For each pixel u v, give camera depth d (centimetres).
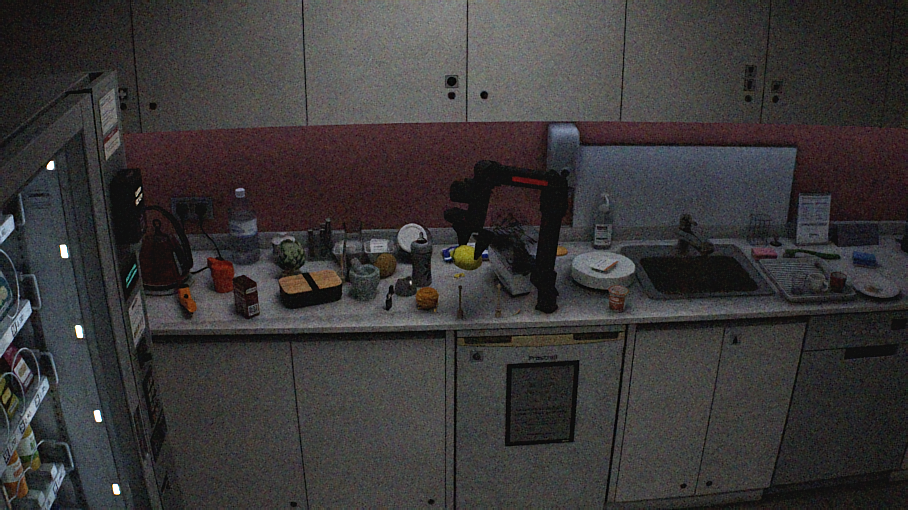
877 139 329.4
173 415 290.7
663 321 284.7
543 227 276.4
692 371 295.9
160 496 200.9
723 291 313.7
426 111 282.0
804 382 301.5
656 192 331.7
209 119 278.2
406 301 293.9
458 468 304.6
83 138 156.8
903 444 318.7
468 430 298.1
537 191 330.5
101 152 167.3
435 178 326.0
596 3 270.6
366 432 297.5
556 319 282.6
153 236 293.1
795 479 320.4
